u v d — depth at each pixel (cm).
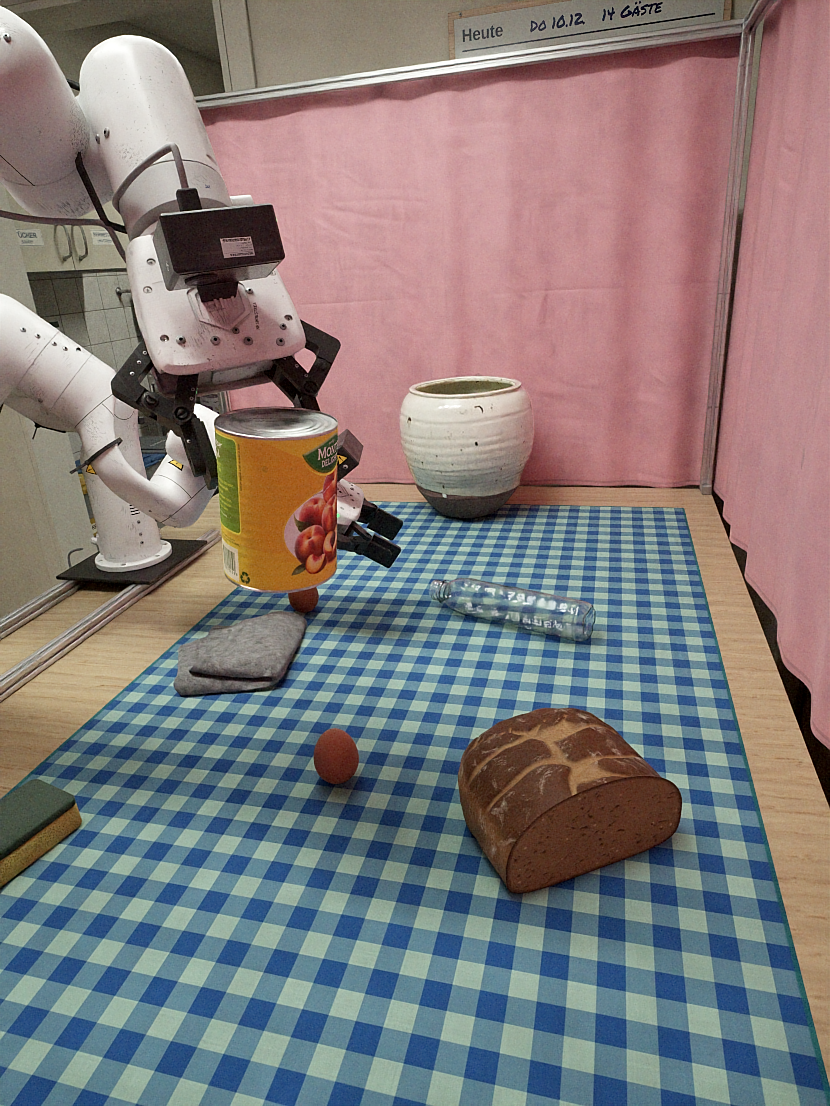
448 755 72.6
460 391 143.9
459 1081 43.8
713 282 132.6
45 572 260.6
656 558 114.7
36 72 42.5
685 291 133.2
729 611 97.0
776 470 93.0
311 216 145.6
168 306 45.2
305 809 66.7
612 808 56.2
